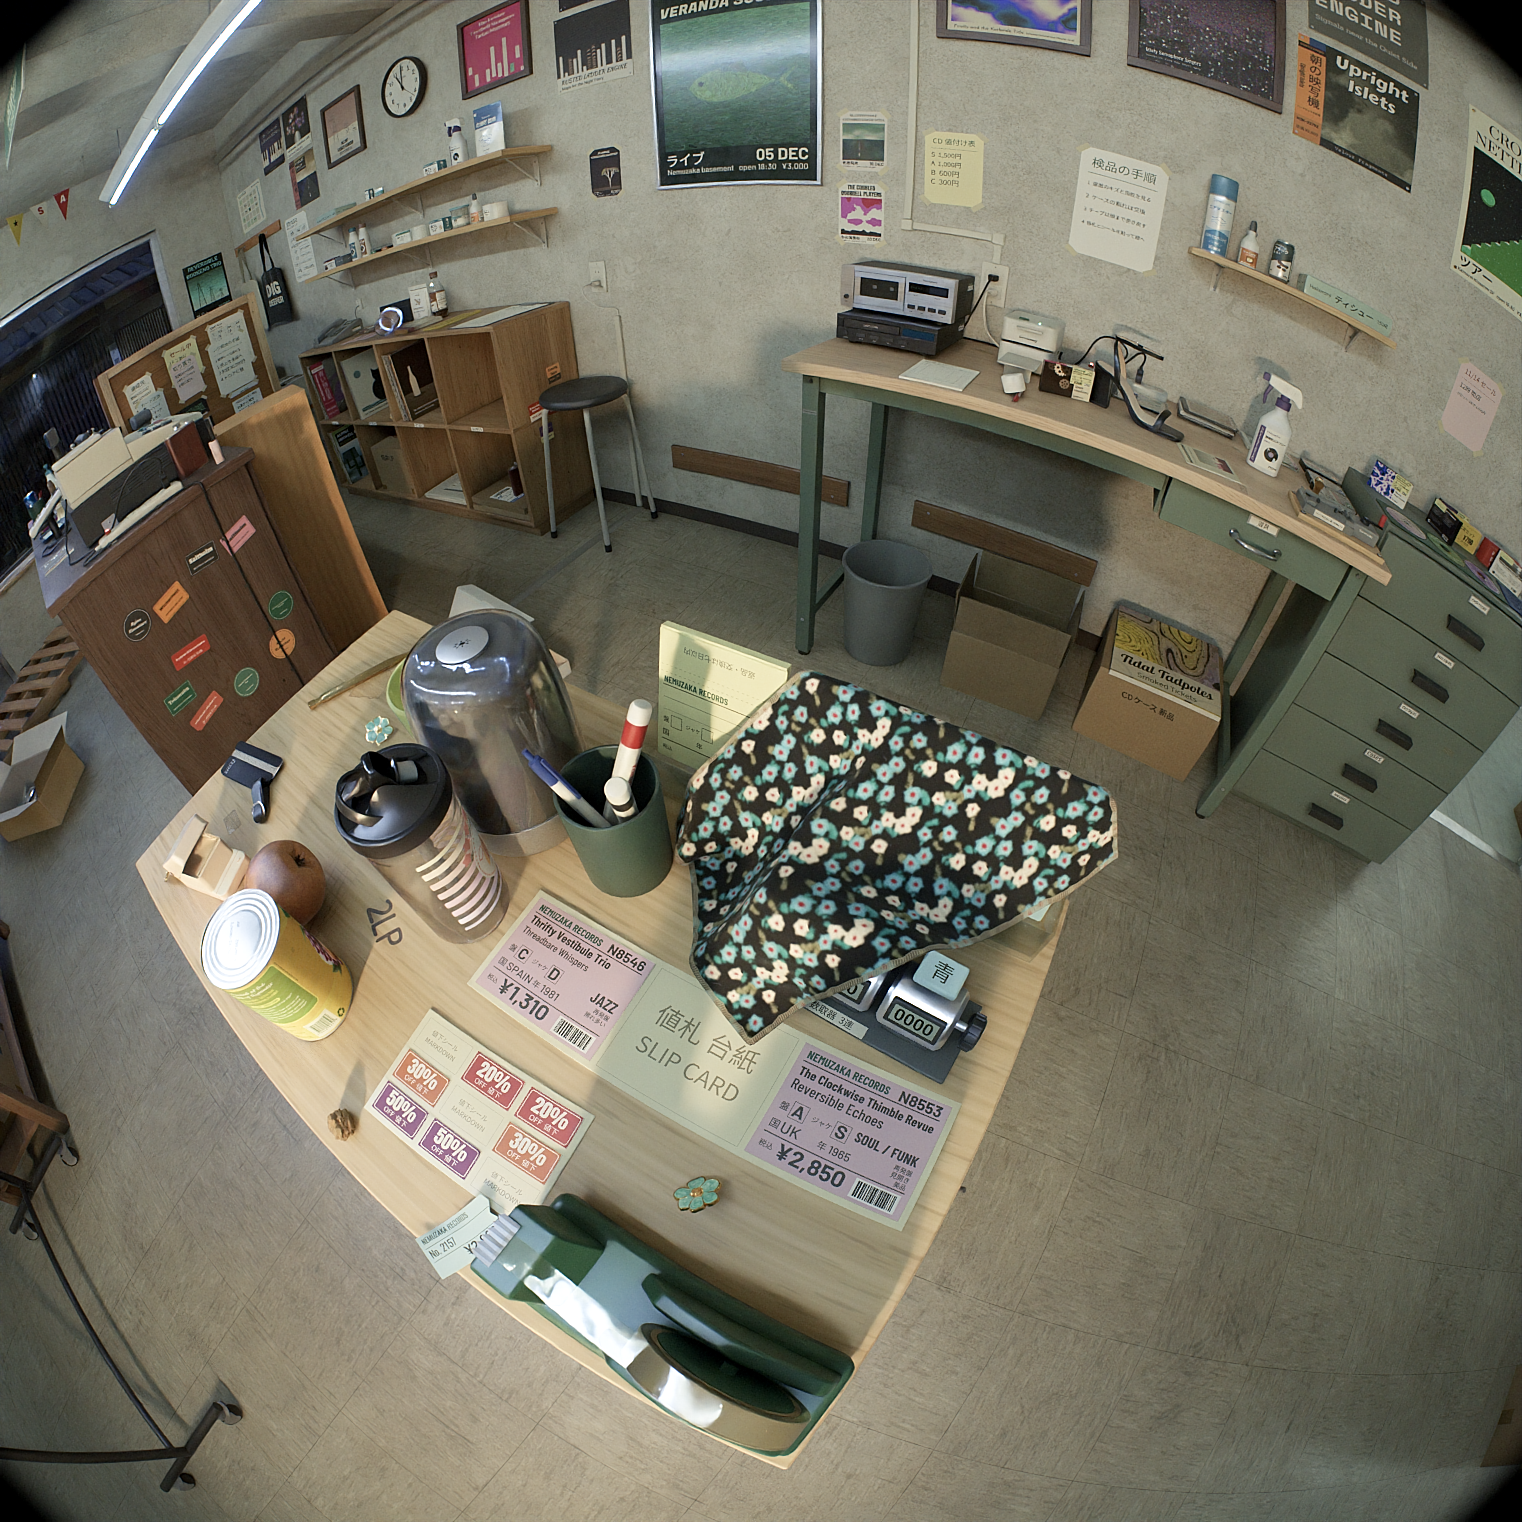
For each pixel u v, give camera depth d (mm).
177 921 437
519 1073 383
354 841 329
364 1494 477
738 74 1009
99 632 859
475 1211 319
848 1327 280
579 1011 412
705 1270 306
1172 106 644
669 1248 315
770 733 460
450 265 1880
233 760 544
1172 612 1620
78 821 1469
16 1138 663
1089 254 1057
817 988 385
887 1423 684
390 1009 406
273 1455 473
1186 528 1007
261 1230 824
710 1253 313
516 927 452
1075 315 1197
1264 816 1449
